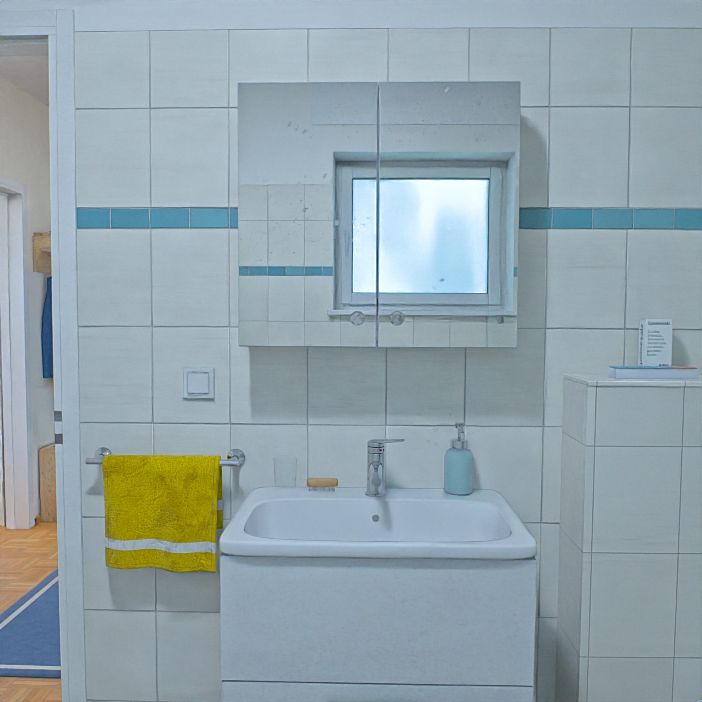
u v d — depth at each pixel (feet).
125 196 5.870
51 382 14.805
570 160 5.748
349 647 4.531
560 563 5.886
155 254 5.891
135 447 5.992
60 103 5.801
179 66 5.794
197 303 5.905
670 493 5.227
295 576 4.513
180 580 6.048
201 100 5.805
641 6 5.660
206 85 5.797
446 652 4.514
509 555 4.428
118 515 5.710
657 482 5.225
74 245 5.866
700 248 5.760
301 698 4.560
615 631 5.300
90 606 6.085
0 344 13.714
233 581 4.527
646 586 5.273
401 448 5.927
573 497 5.532
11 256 13.460
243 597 4.531
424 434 5.914
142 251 5.893
